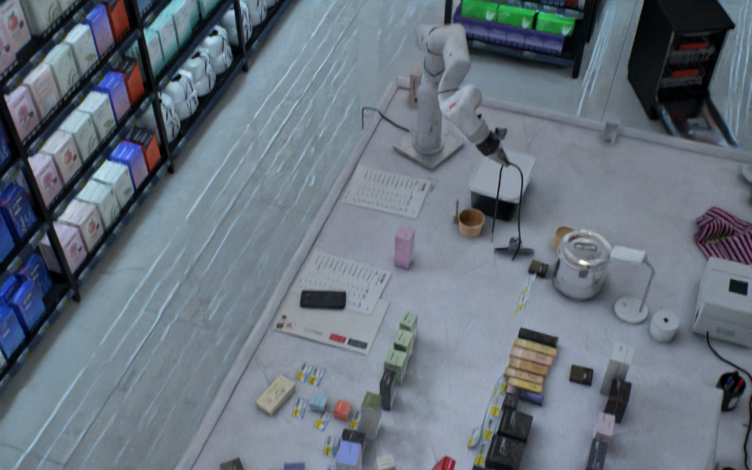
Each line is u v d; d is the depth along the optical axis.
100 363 3.897
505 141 3.675
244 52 5.132
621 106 4.995
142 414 3.725
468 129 2.881
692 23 4.514
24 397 3.787
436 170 3.566
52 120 3.590
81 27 3.700
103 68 3.824
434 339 3.022
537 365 2.519
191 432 3.666
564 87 5.112
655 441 2.376
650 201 3.438
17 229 3.596
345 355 2.983
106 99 3.964
